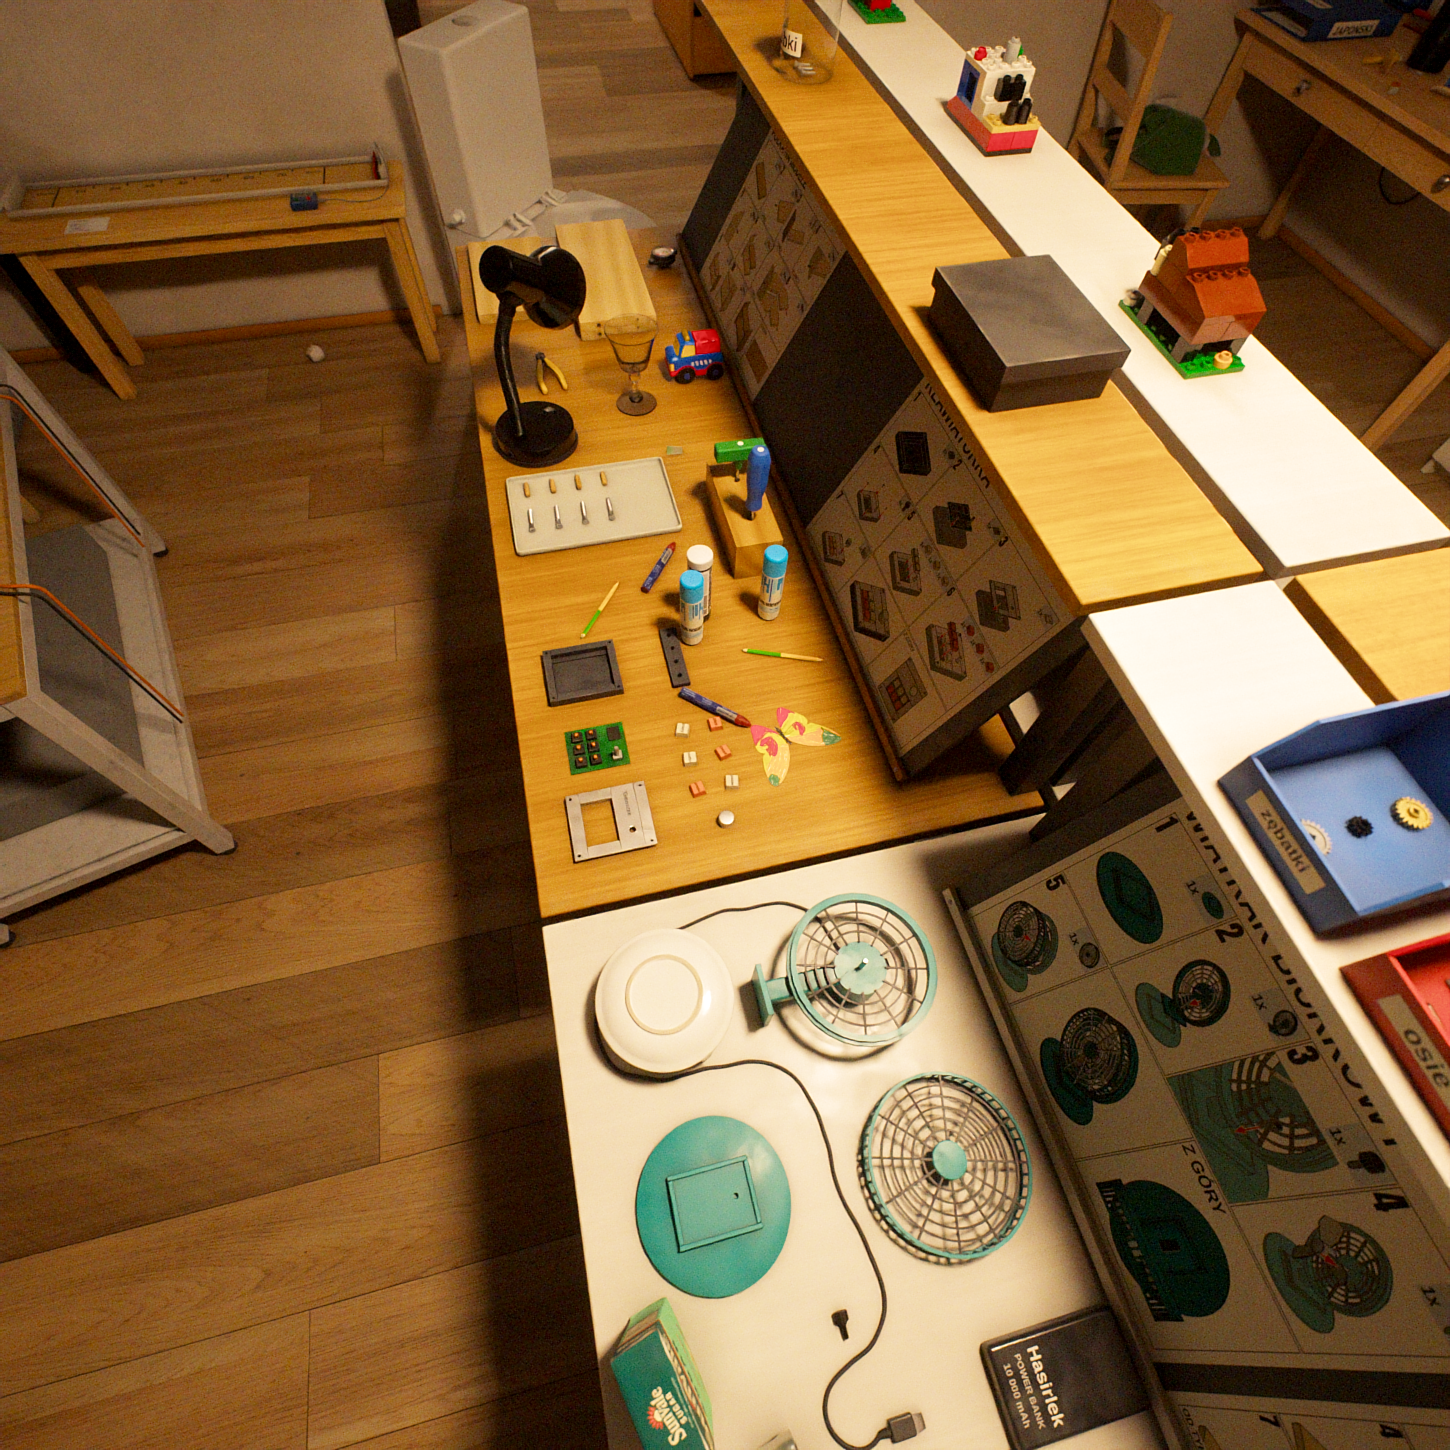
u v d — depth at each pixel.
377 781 1.790
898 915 0.832
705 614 1.103
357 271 2.575
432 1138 1.414
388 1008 1.530
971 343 0.702
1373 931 0.454
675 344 1.366
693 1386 0.586
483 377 1.404
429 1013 1.527
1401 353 2.782
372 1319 1.275
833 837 0.949
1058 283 0.719
